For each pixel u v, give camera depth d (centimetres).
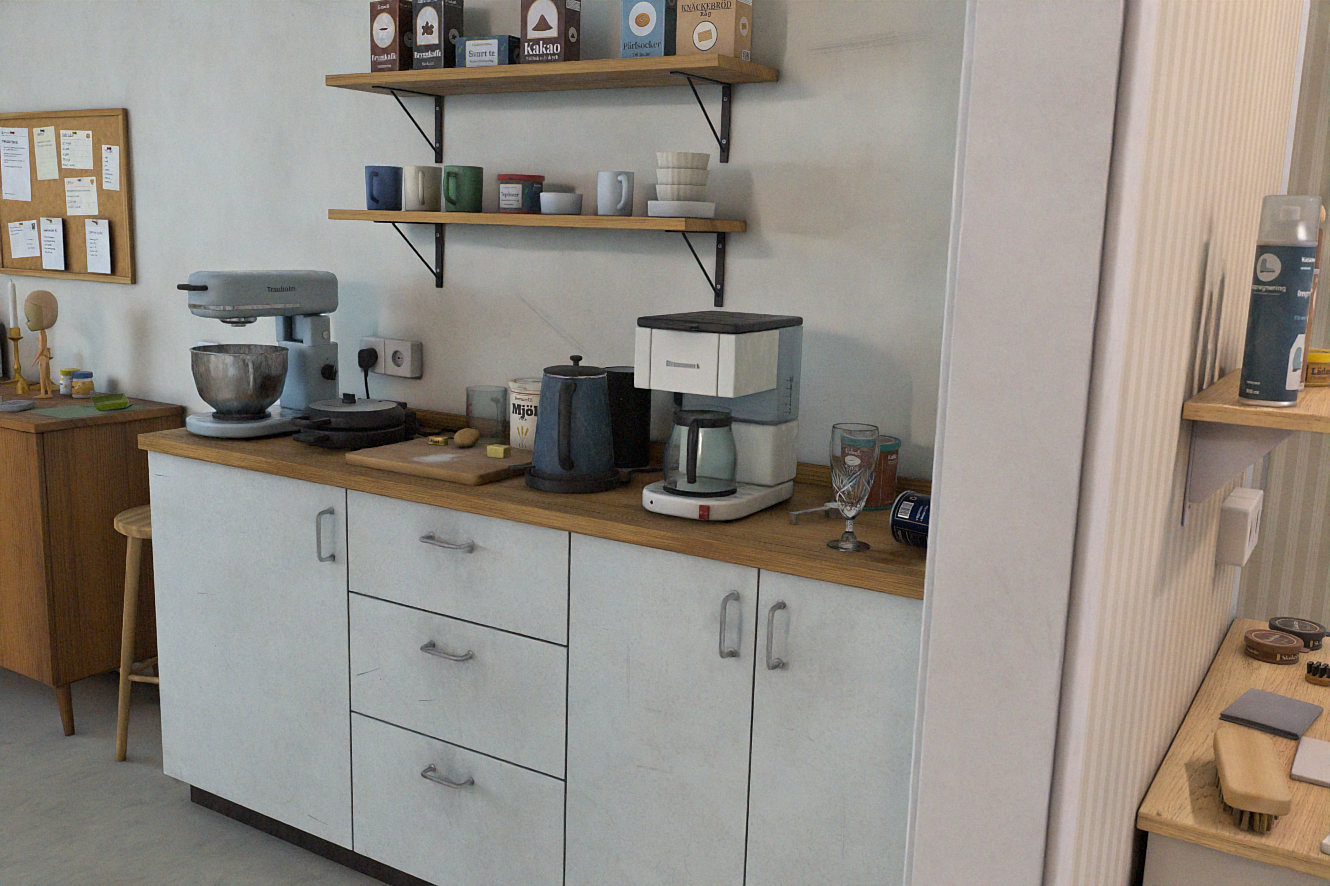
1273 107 163.9
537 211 247.9
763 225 232.4
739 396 195.2
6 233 365.9
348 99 285.1
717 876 200.7
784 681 188.6
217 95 309.0
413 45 255.7
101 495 315.1
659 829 205.8
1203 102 115.3
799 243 228.9
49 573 305.6
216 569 259.7
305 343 275.7
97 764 305.2
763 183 231.2
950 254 91.7
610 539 200.3
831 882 189.2
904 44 212.9
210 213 316.8
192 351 260.2
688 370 197.0
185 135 317.7
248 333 315.5
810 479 232.9
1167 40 97.0
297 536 244.4
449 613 224.8
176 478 262.7
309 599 245.1
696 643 196.3
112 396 325.1
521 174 244.4
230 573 257.4
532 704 217.1
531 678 216.3
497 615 218.5
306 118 293.3
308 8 287.9
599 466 221.4
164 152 323.2
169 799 288.1
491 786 225.4
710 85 234.2
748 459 211.8
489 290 270.6
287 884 253.1
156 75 320.5
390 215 251.7
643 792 206.5
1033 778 93.0
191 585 265.2
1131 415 103.5
